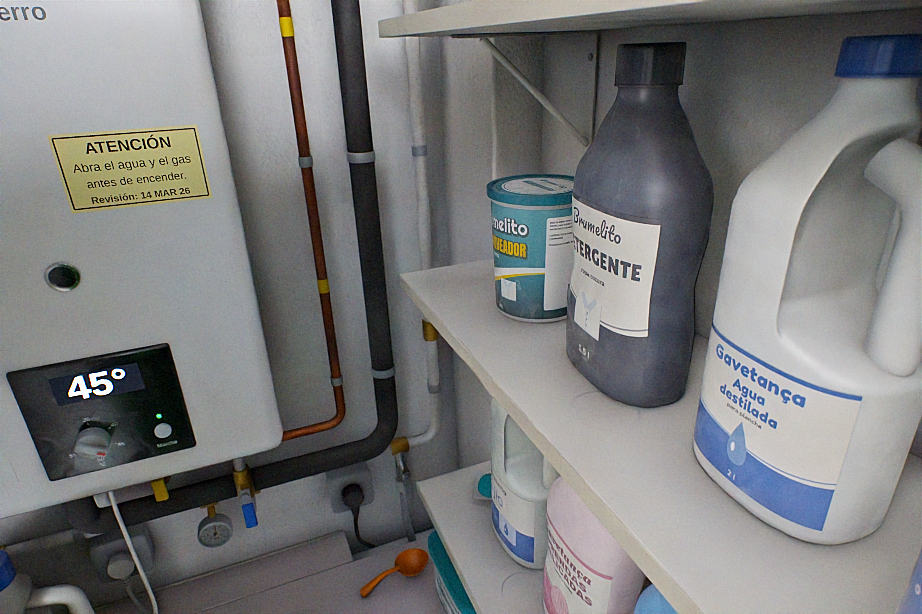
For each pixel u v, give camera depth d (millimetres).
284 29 739
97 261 593
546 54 745
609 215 423
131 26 532
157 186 588
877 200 309
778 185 299
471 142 835
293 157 860
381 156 909
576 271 495
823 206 297
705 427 380
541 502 694
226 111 804
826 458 306
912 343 280
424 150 864
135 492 962
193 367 672
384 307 930
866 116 270
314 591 1028
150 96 558
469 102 815
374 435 996
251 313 678
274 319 942
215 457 726
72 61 525
